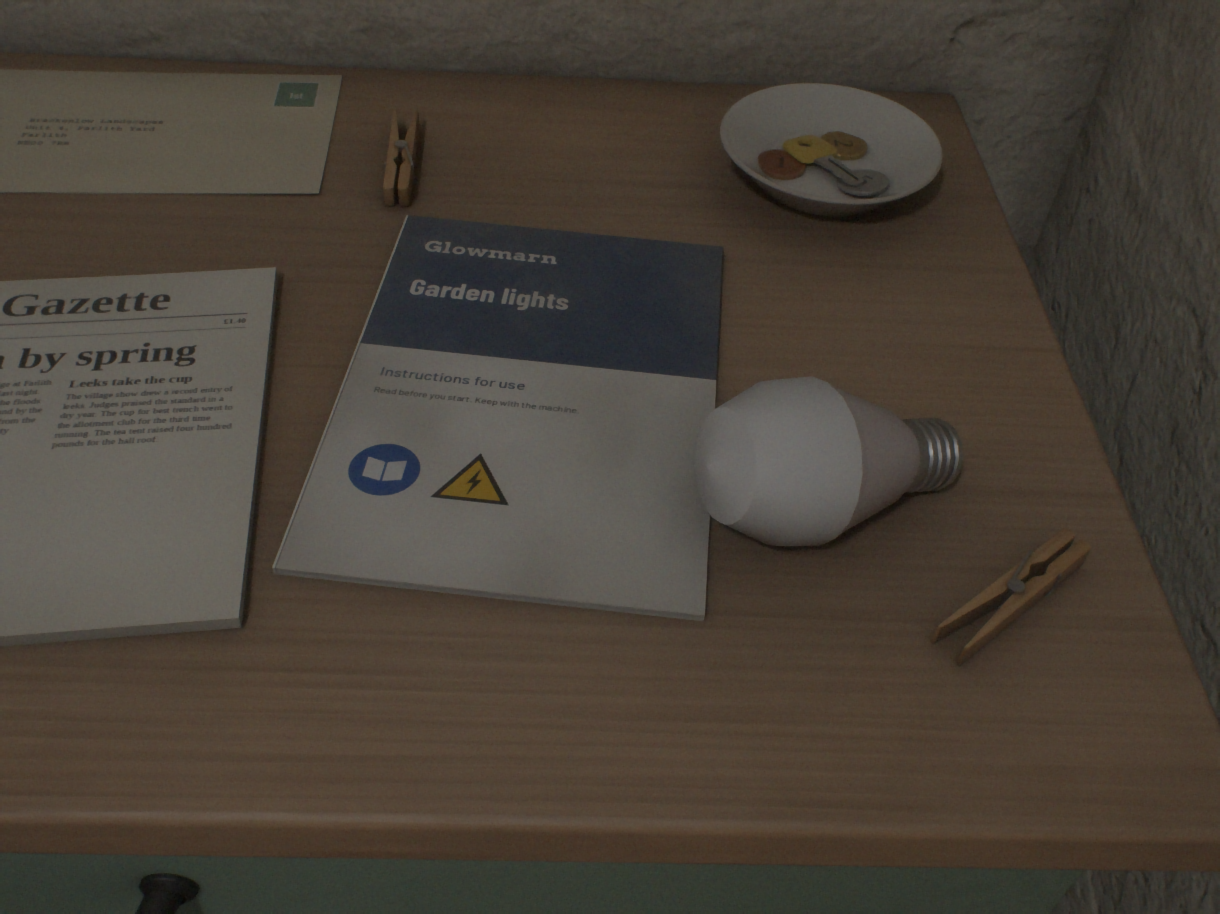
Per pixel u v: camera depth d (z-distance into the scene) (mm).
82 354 459
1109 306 632
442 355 473
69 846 345
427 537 406
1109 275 633
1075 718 373
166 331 471
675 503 423
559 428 447
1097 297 647
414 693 367
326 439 437
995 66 646
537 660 378
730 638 388
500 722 361
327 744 353
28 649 371
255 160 569
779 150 582
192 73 623
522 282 508
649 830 341
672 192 569
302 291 502
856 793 351
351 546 402
